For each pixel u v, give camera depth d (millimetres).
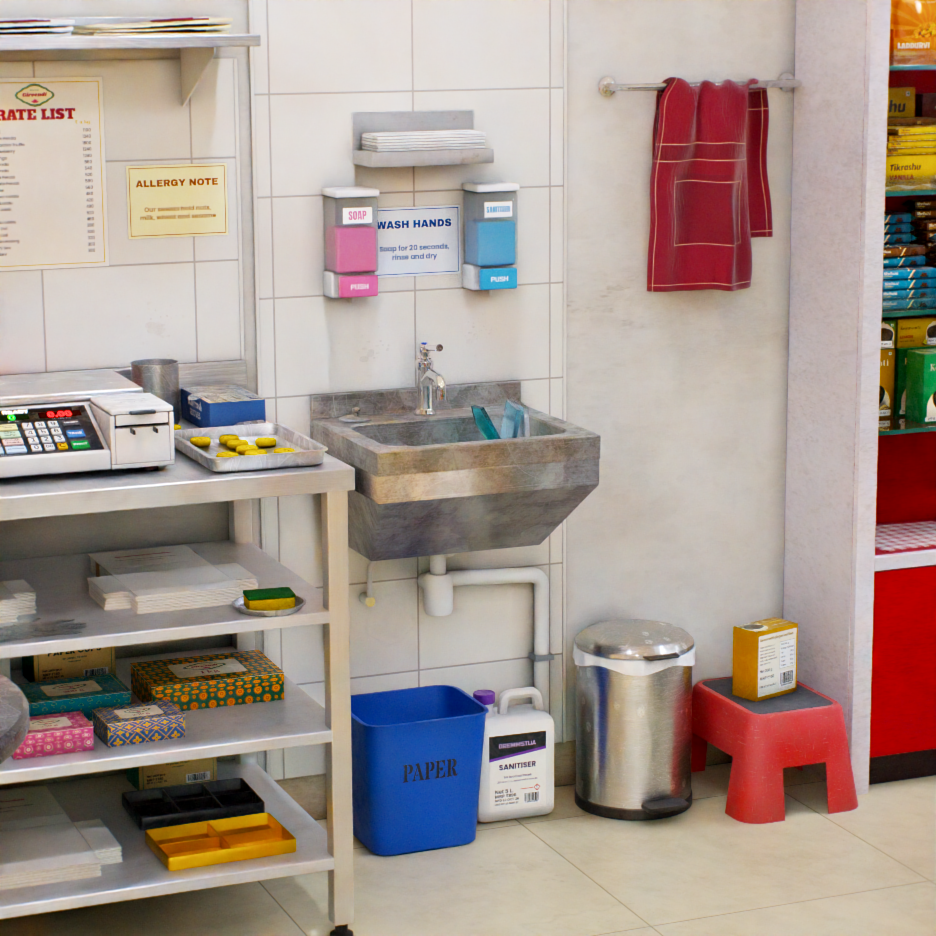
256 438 4460
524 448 4600
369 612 4978
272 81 4698
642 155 5031
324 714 4401
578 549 5141
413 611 5015
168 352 4717
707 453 5217
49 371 4635
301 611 4262
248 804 4564
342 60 4744
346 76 4753
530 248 4968
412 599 5010
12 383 4357
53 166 4566
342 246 4731
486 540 4769
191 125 4653
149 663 4547
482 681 5105
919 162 4986
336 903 4368
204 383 4741
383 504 4516
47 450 4106
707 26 5034
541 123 4927
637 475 5162
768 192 5100
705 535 5252
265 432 4470
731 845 4862
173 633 4159
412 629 5022
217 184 4692
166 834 4445
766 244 5180
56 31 4522
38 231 4577
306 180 4760
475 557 5047
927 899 4570
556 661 5163
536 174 4943
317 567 4917
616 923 4460
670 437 5176
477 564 5051
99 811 4608
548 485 4636
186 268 4701
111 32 4388
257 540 4863
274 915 4509
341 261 4736
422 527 4644
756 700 5077
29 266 4583
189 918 4498
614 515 5159
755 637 5054
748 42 5077
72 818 4571
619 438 5130
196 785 4688
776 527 5316
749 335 5204
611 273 5053
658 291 5018
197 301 4721
